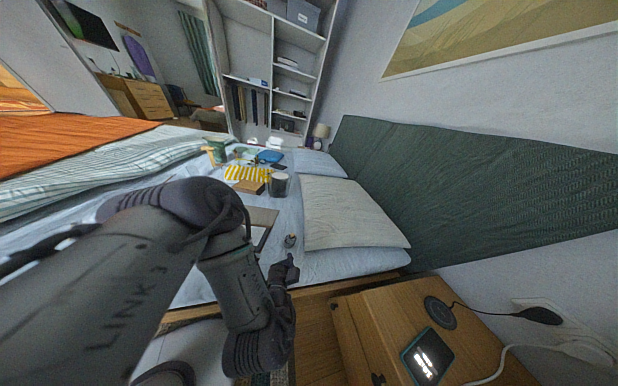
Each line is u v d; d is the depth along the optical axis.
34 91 1.622
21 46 1.358
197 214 0.105
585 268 0.298
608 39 0.291
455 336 0.373
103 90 1.433
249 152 1.134
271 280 0.228
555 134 0.340
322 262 0.444
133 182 0.557
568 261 0.315
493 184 0.382
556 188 0.298
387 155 0.754
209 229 0.108
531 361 0.351
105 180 0.456
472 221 0.417
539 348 0.342
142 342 0.061
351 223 0.496
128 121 0.949
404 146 0.658
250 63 1.816
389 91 0.867
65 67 1.503
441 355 0.326
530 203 0.326
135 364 0.057
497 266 0.413
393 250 0.561
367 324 0.391
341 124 1.336
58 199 0.389
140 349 0.060
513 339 0.378
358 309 0.433
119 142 0.700
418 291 0.460
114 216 0.091
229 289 0.138
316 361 0.569
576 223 0.277
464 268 0.482
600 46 0.298
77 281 0.055
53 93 1.641
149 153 0.634
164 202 0.101
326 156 1.186
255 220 0.527
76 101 1.726
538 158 0.322
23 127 0.603
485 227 0.392
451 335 0.373
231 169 0.762
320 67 1.590
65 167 0.467
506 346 0.365
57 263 0.059
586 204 0.269
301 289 0.484
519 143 0.348
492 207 0.381
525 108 0.384
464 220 0.434
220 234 0.135
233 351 0.136
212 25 1.246
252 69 1.864
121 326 0.057
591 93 0.304
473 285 0.458
